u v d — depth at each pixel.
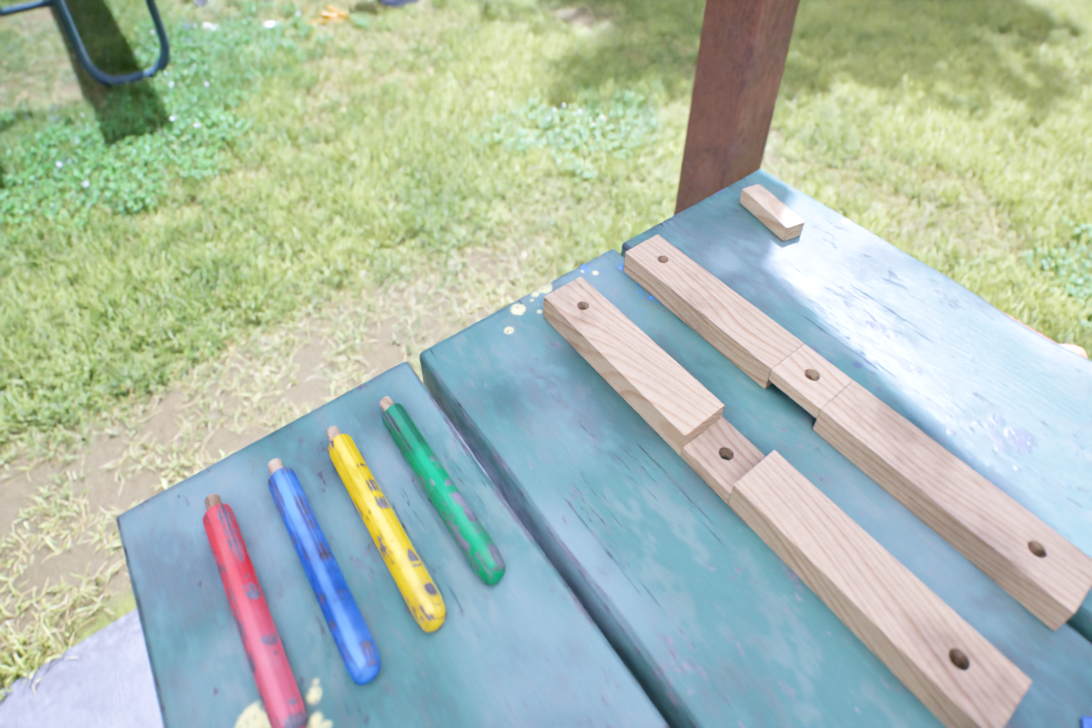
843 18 3.285
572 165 2.296
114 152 2.374
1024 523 0.395
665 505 0.429
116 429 1.503
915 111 2.521
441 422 0.477
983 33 3.187
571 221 2.091
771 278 0.594
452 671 0.356
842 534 0.390
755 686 0.351
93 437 1.476
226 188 2.165
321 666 0.358
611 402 0.491
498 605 0.382
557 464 0.451
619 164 2.263
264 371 1.631
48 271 1.838
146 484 1.399
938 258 1.932
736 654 0.362
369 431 0.472
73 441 1.479
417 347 1.672
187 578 0.394
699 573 0.396
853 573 0.373
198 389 1.589
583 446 0.462
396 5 3.514
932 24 3.314
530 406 0.488
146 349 1.659
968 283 1.804
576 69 2.855
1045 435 0.469
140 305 1.761
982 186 2.209
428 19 3.338
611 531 0.415
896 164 2.252
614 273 0.599
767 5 1.166
